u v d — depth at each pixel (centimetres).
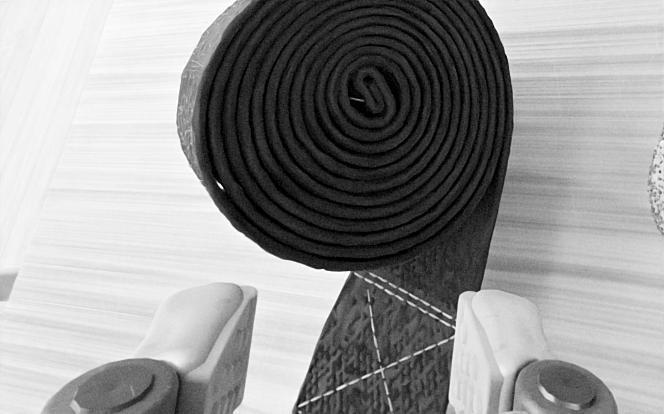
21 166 144.5
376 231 13.9
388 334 15.3
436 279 15.6
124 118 25.7
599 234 16.1
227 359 8.0
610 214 16.1
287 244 12.7
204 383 7.3
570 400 7.2
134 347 21.2
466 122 15.2
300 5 13.1
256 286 20.0
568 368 7.8
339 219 13.3
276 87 12.7
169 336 7.9
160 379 7.0
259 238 12.3
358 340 15.4
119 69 27.1
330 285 18.9
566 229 16.5
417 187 14.3
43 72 154.9
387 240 13.8
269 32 12.8
